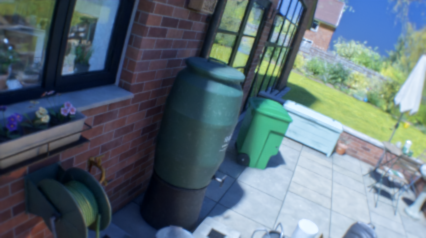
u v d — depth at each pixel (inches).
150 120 88.16
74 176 54.04
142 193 104.18
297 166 167.47
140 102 78.71
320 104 393.26
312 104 371.67
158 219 87.89
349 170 185.85
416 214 142.88
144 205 91.84
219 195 117.78
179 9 76.56
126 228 84.99
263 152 147.44
